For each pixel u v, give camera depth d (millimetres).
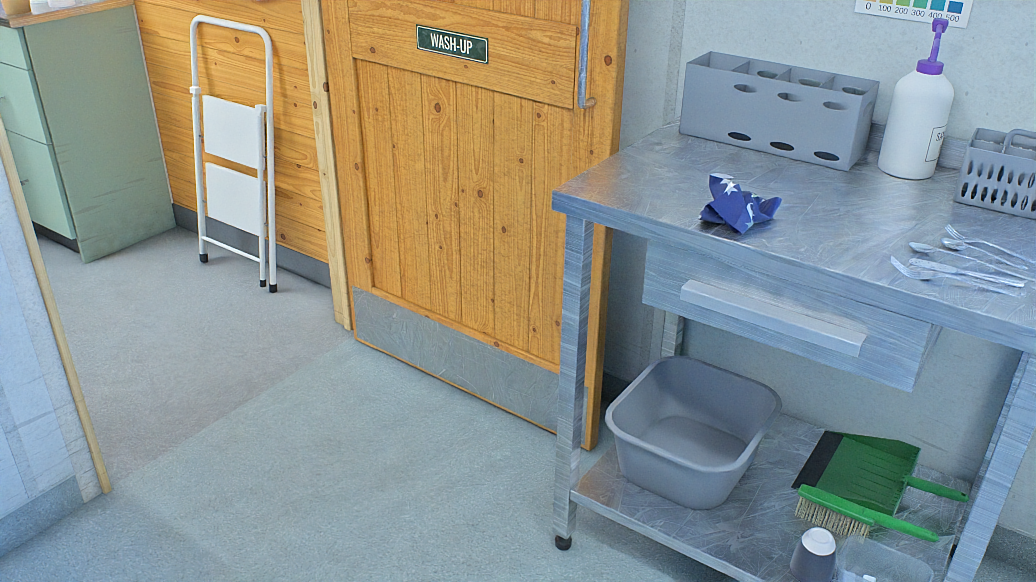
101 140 3063
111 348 2678
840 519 1794
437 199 2269
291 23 2599
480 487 2170
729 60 1822
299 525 2044
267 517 2064
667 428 2067
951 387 1876
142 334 2751
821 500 1780
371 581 1901
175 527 2028
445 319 2431
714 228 1420
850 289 1297
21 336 1824
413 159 2263
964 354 1829
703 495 1795
